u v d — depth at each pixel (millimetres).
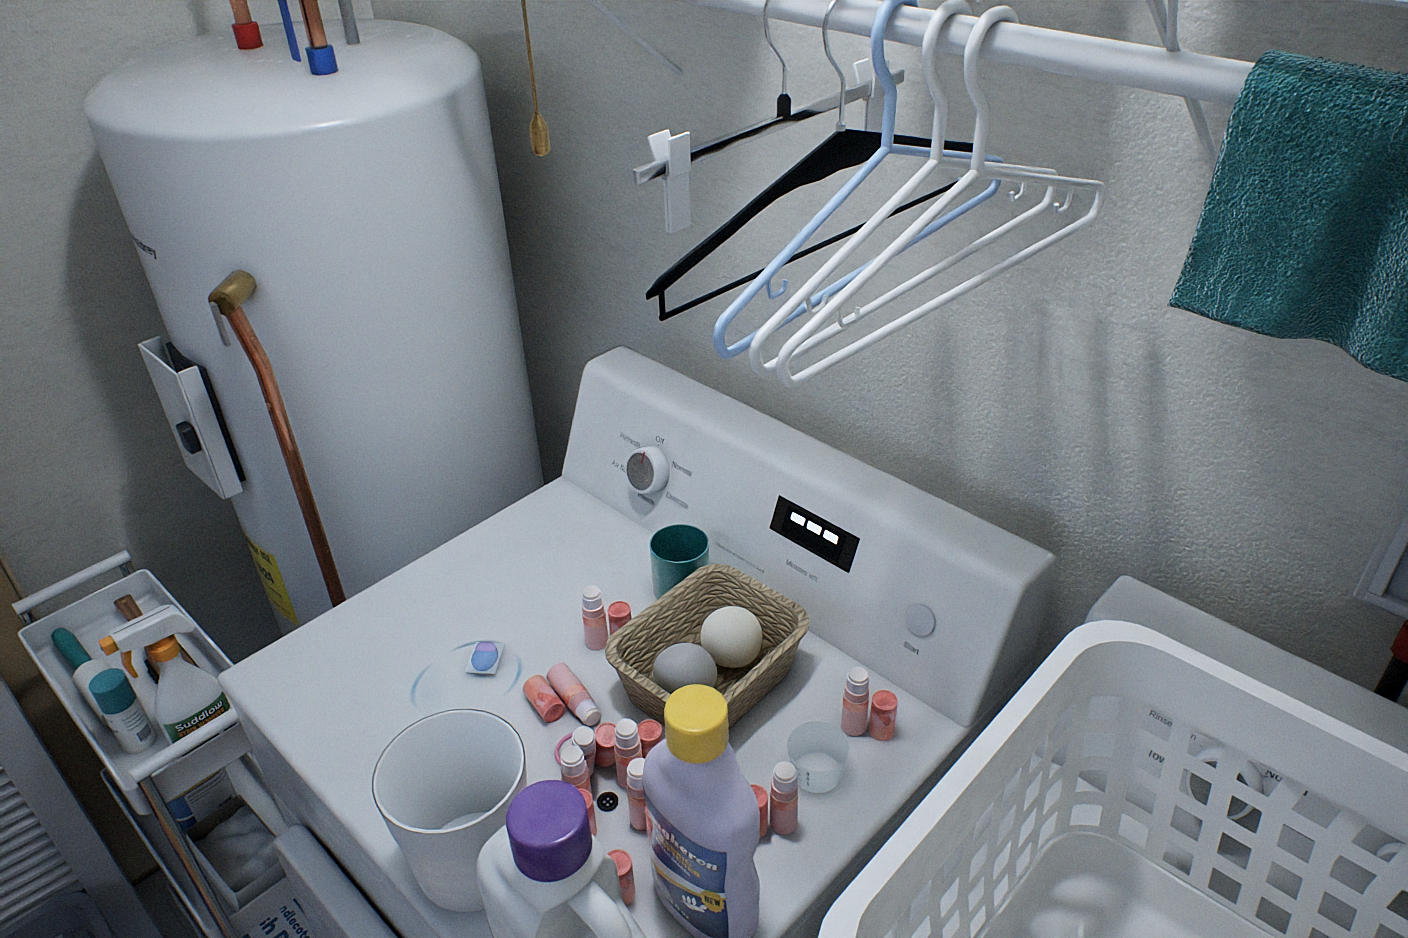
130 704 1305
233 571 1978
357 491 1459
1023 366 1136
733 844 805
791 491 1208
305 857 1172
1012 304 1111
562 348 1795
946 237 1132
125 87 1258
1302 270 603
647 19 1303
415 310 1353
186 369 1353
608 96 1420
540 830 705
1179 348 1000
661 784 826
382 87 1228
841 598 1177
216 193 1197
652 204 1456
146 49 1520
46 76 1443
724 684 1138
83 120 1497
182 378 1352
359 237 1262
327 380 1351
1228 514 1041
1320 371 916
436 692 1151
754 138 835
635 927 805
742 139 825
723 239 776
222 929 1410
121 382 1684
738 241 1366
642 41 1232
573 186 1567
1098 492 1140
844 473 1195
